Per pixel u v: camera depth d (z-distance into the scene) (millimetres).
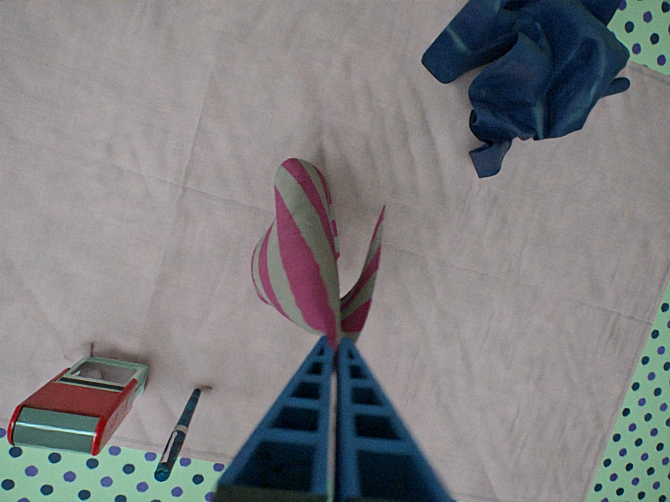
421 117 445
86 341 418
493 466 523
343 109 430
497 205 474
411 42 432
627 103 485
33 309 405
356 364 104
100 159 396
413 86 439
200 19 395
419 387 489
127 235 410
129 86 393
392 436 78
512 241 484
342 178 439
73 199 398
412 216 459
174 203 410
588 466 548
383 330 471
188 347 436
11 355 407
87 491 440
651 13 475
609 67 373
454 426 505
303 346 458
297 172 341
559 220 491
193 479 458
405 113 441
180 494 458
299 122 424
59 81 382
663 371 549
